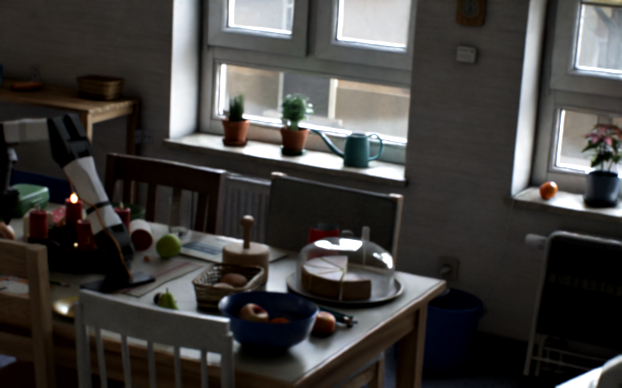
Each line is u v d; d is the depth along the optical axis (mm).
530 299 5106
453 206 5176
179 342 2841
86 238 3458
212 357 2965
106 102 5586
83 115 5415
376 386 3870
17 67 6023
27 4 5927
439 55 5078
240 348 3029
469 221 5158
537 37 5028
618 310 4708
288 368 2926
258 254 3457
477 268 5181
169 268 3581
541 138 5198
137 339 3048
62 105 5466
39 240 3531
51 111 5984
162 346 3014
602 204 4939
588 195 4978
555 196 5090
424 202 5229
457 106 5086
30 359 3103
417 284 3571
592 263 4755
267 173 5531
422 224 5252
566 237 4816
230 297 3084
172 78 5659
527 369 4856
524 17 4896
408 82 5409
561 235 4823
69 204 3657
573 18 5024
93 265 3467
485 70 5006
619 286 4799
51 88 5839
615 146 4931
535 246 4943
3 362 4806
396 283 3530
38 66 5967
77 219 3670
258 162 5506
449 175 5158
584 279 4854
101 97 5609
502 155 5042
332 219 3854
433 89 5117
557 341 4999
